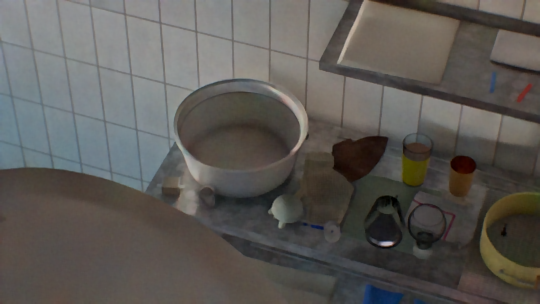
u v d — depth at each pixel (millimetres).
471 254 3389
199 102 3652
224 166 3624
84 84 4047
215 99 3684
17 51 4053
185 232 1334
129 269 1268
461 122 3573
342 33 3264
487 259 3344
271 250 4174
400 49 3213
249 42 3654
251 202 3526
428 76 3136
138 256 1285
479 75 3148
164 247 1307
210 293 1298
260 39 3630
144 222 1323
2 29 4005
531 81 3133
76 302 1215
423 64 3169
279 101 3661
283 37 3593
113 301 1230
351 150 3634
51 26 3912
